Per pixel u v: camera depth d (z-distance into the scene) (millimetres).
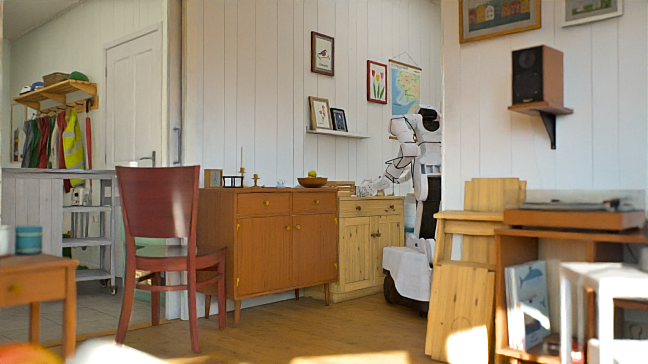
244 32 3548
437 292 2514
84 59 5234
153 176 2540
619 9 2192
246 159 3547
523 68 2211
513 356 2069
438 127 3550
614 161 2224
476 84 2647
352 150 4348
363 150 4453
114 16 4822
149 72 4407
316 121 3965
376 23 4605
